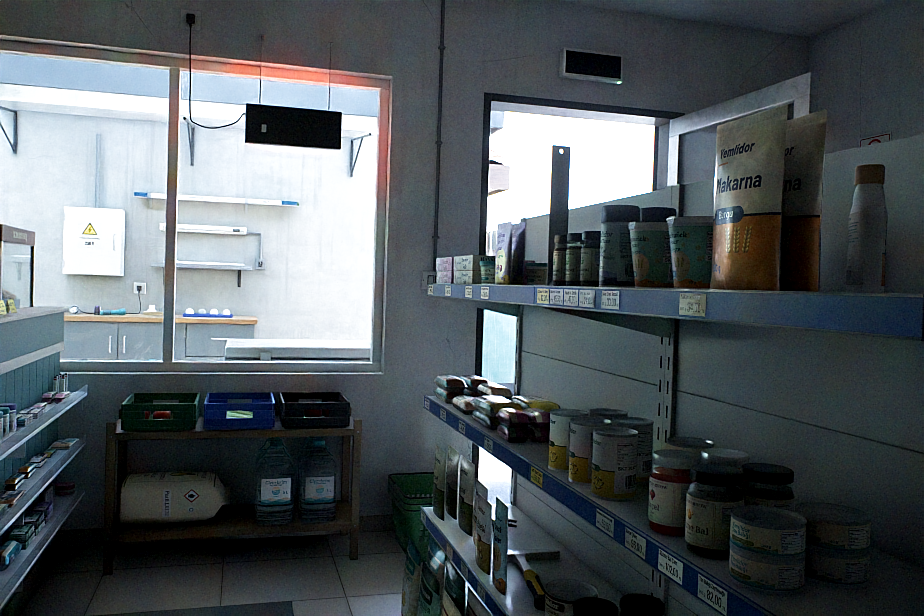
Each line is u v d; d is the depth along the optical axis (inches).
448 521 91.03
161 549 133.84
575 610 54.68
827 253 47.37
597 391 77.12
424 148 147.50
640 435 55.48
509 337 318.20
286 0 139.96
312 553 134.34
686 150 162.38
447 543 83.66
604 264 51.50
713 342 58.50
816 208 36.69
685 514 43.61
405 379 147.83
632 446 51.13
